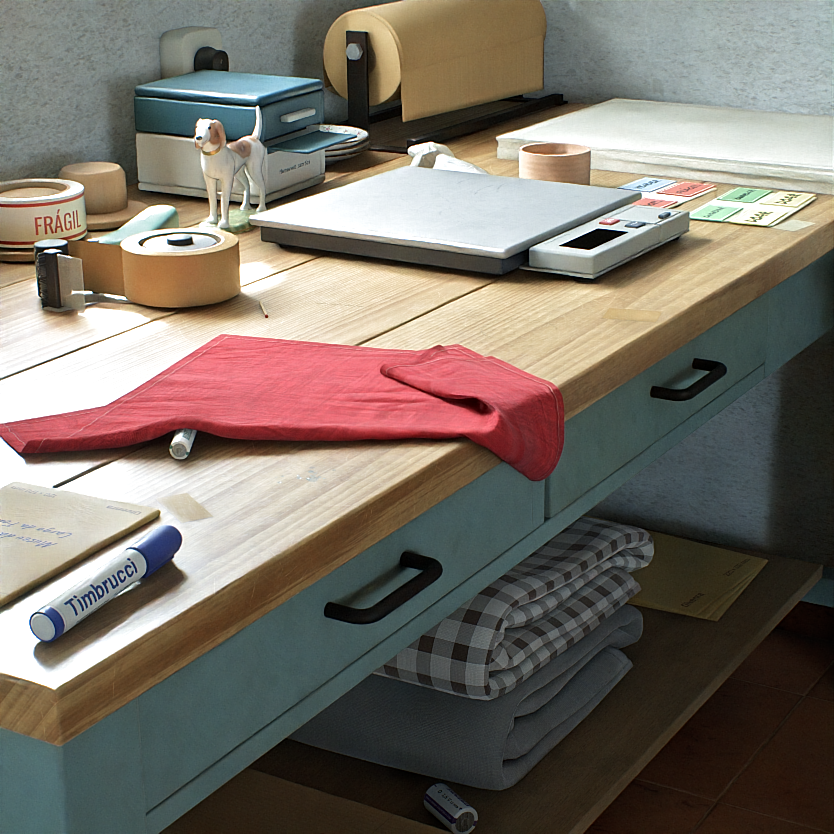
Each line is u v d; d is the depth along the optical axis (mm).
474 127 2441
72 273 1676
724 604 2455
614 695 2223
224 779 1173
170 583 1064
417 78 2340
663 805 2329
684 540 2640
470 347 1507
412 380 1395
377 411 1345
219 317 1603
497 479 1435
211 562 1092
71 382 1431
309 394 1385
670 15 2616
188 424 1274
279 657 1199
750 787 2369
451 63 2409
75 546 1105
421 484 1240
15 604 1039
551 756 2085
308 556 1129
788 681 2648
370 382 1411
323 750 2105
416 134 2446
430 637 1972
